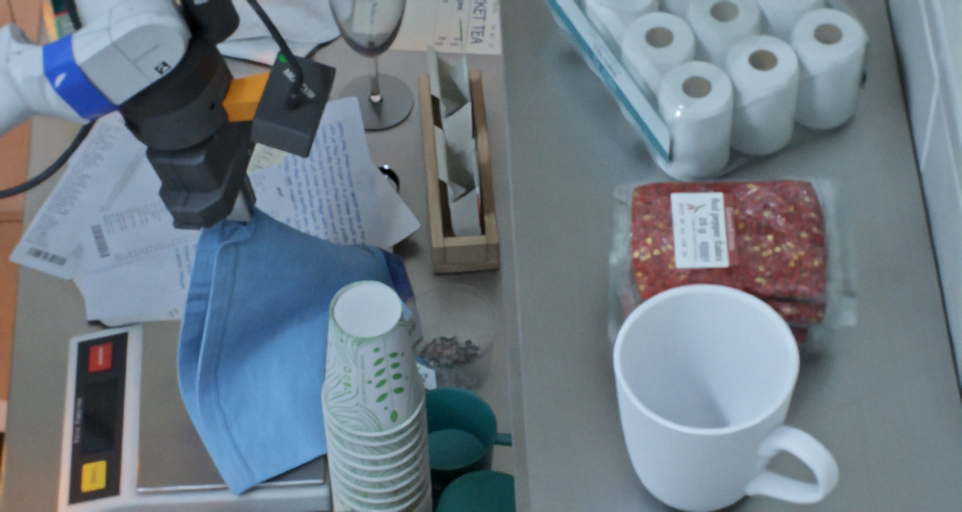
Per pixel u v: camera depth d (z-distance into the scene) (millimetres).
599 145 1425
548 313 1356
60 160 1922
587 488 1290
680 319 1256
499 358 2327
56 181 2463
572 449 1304
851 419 1312
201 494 2202
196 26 1927
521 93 1449
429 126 2442
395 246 2407
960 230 1310
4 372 3441
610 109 1441
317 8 2588
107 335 2314
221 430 2215
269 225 2119
